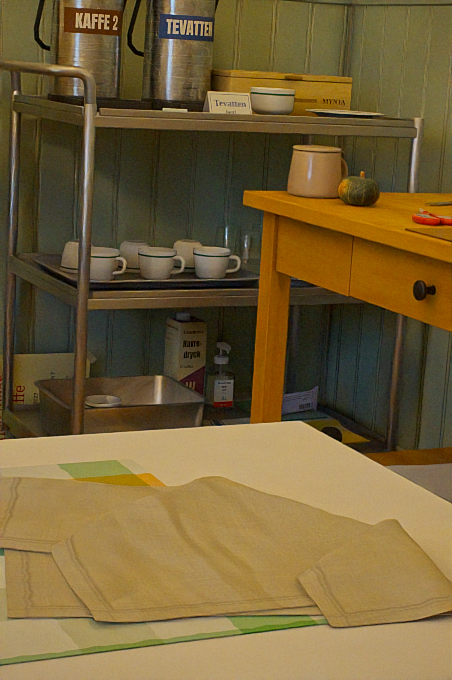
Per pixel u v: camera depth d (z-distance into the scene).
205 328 3.232
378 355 3.363
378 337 3.360
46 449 0.896
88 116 2.636
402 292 2.234
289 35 3.366
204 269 2.977
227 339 3.464
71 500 0.786
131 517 0.733
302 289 2.906
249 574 0.693
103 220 3.263
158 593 0.663
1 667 0.582
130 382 3.178
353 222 2.286
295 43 3.377
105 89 2.927
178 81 2.993
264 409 2.678
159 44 2.989
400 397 3.280
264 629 0.635
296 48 3.381
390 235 2.186
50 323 3.260
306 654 0.613
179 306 2.796
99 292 2.718
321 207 2.429
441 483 2.648
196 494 0.770
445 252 2.052
